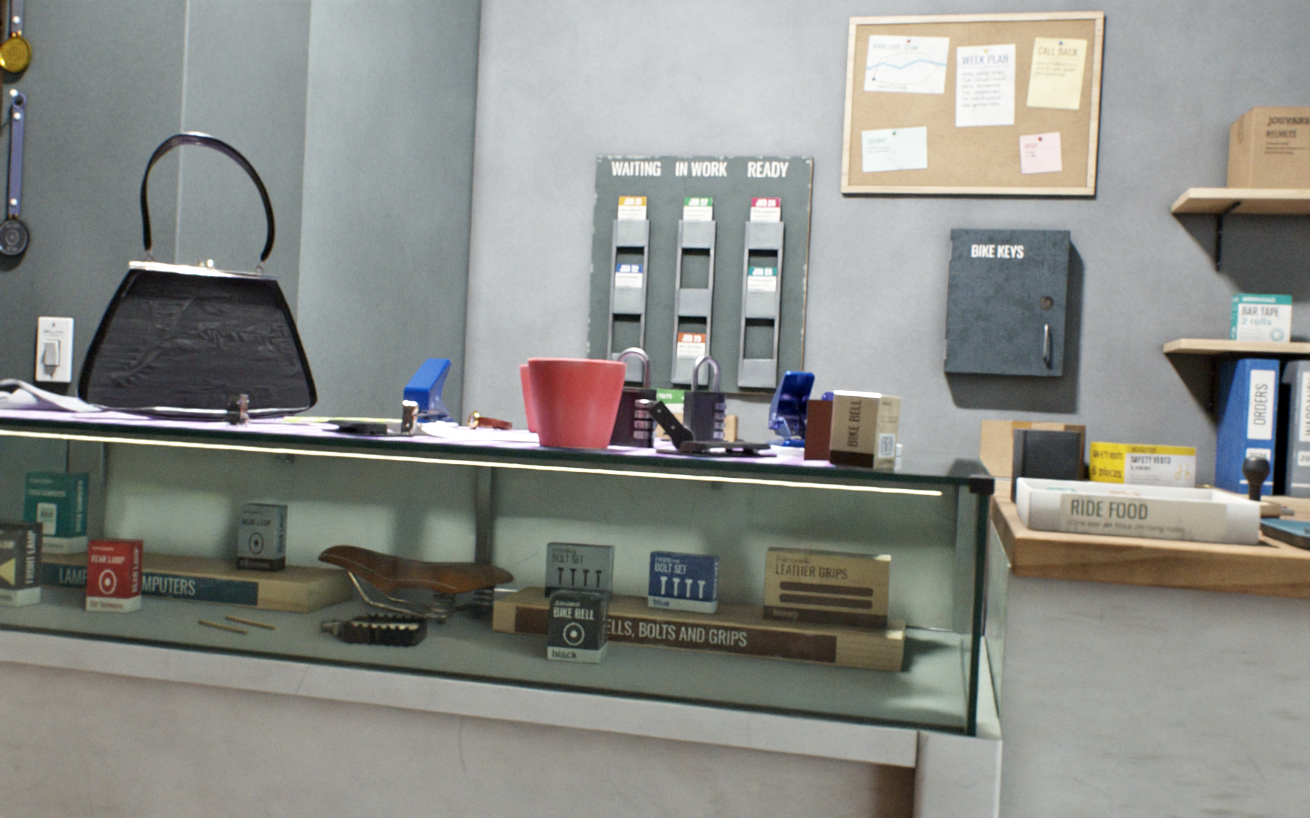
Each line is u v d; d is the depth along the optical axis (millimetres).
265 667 1337
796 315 3320
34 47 2289
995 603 1467
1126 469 2889
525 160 3519
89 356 1479
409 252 3165
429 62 3225
